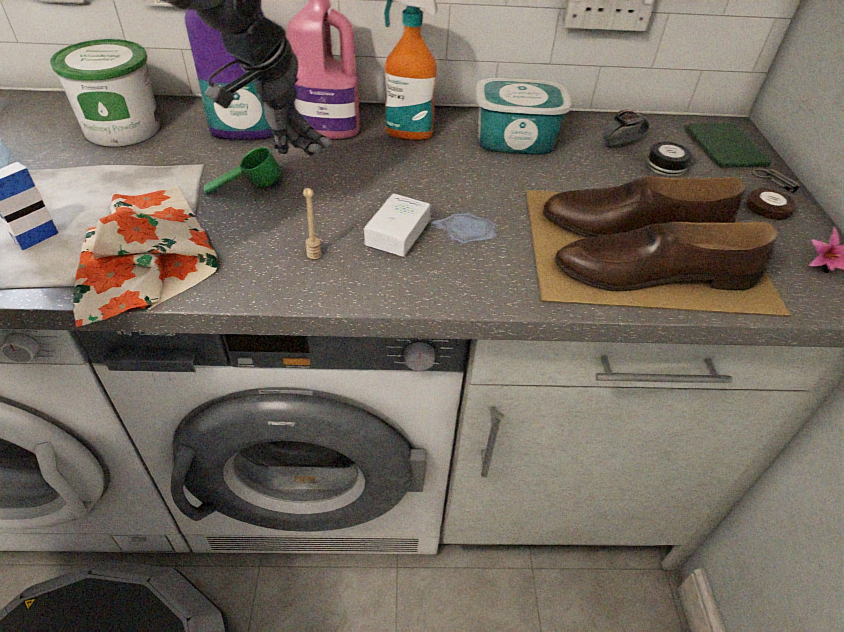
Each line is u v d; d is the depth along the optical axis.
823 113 1.021
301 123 0.857
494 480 1.166
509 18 1.102
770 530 1.139
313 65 1.004
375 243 0.881
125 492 1.244
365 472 1.114
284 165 1.034
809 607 1.028
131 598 1.152
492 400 0.983
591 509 1.255
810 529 1.030
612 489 1.196
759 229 0.841
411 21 0.972
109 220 0.819
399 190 0.997
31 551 1.461
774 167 1.103
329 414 0.999
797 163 1.086
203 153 1.050
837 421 0.972
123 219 0.830
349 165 1.044
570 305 0.821
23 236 0.839
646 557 1.518
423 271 0.856
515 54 1.148
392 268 0.858
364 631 1.368
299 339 0.910
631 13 1.073
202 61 0.985
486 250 0.896
